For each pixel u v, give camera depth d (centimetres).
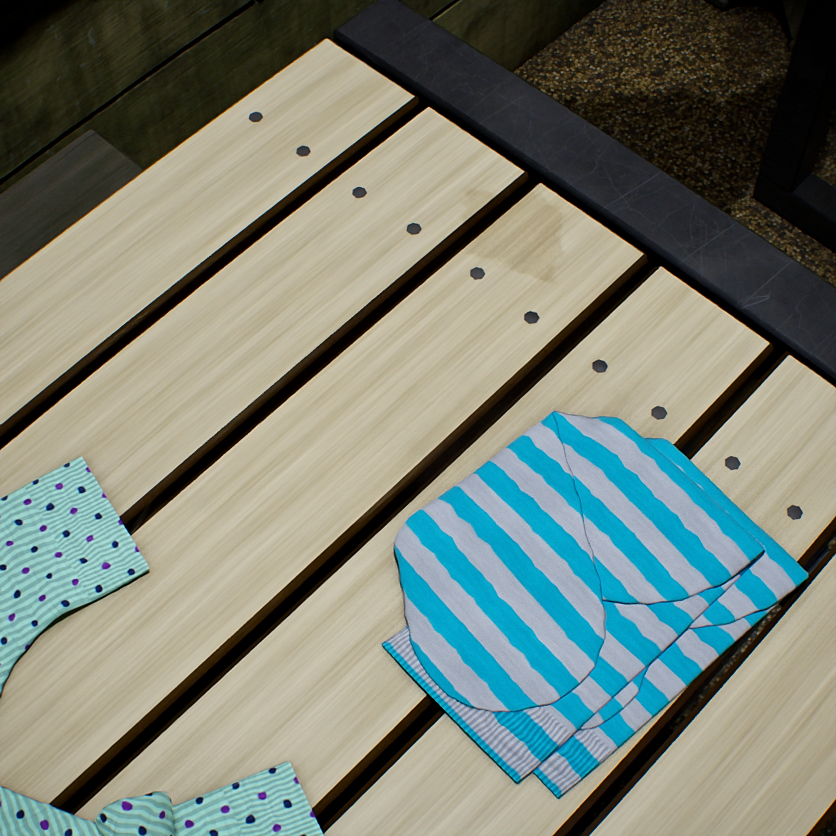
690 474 69.3
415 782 62.2
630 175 80.2
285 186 79.8
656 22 192.4
